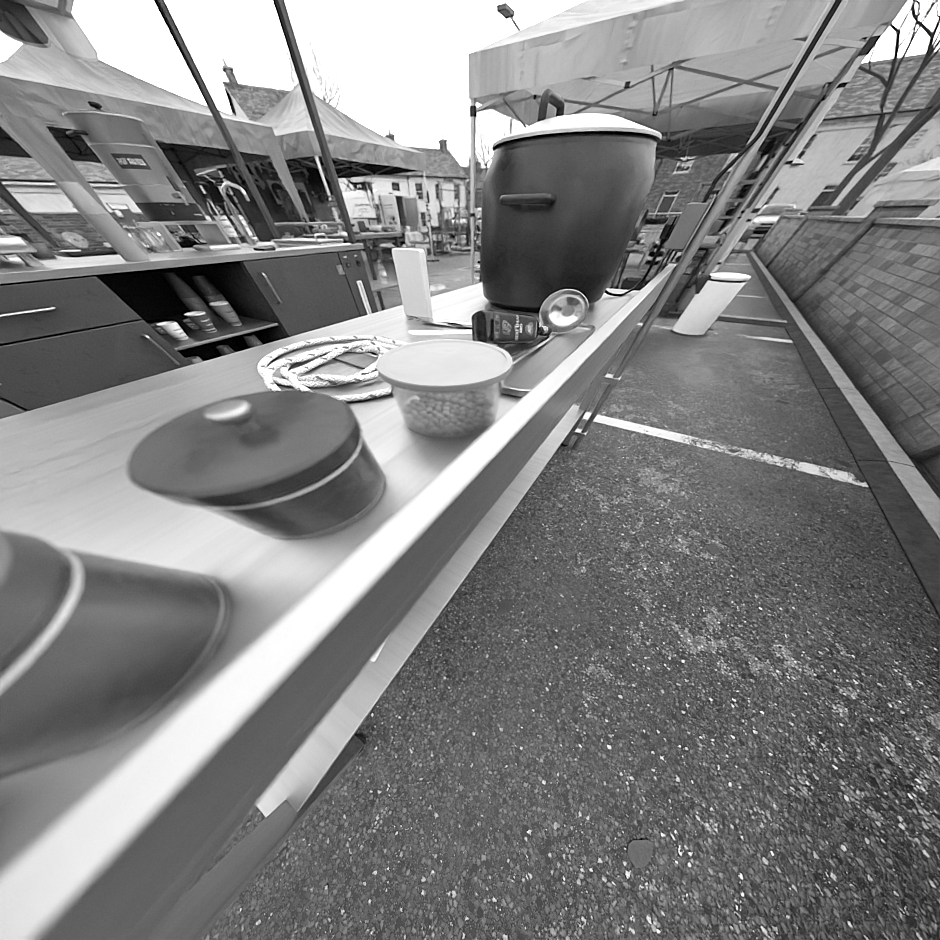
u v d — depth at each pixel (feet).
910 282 6.542
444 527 0.469
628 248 9.877
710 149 17.187
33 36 4.539
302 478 0.449
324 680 0.362
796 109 10.662
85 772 0.366
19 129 8.845
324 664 0.333
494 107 9.451
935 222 6.784
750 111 11.064
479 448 0.515
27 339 3.096
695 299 8.273
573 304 1.603
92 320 3.345
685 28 6.291
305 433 0.494
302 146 14.426
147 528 0.656
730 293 7.733
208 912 0.839
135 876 0.225
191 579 0.487
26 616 0.267
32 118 8.909
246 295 4.817
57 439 0.928
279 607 0.520
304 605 0.309
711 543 3.290
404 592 0.471
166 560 0.594
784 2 5.640
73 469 0.815
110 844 0.192
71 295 3.142
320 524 0.589
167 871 0.269
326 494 0.527
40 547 0.316
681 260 2.261
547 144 1.357
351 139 15.369
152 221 4.362
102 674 0.323
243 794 0.332
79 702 0.309
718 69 10.054
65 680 0.293
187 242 5.114
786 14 5.715
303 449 0.460
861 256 9.151
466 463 0.484
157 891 0.273
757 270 18.668
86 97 9.432
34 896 0.177
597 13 7.403
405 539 0.371
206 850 0.326
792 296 12.056
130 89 11.255
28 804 0.347
